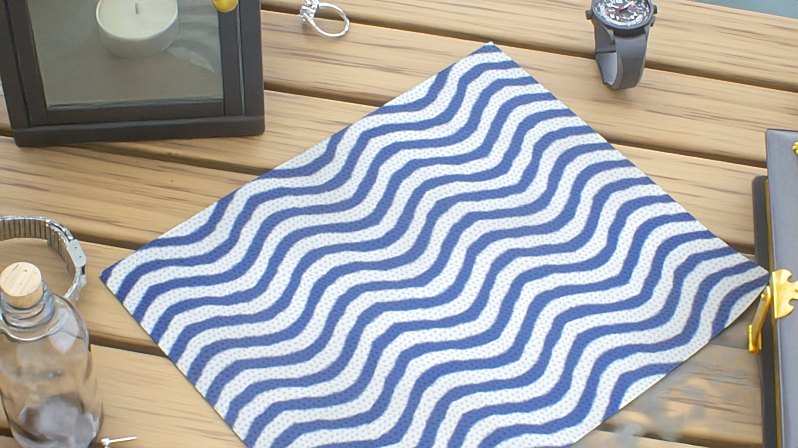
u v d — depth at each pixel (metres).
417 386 0.691
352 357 0.698
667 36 0.820
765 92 0.800
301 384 0.690
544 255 0.734
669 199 0.756
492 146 0.771
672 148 0.780
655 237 0.743
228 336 0.703
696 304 0.720
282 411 0.681
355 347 0.701
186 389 0.688
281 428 0.677
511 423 0.682
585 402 0.689
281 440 0.673
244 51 0.726
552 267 0.730
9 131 0.773
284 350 0.700
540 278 0.726
